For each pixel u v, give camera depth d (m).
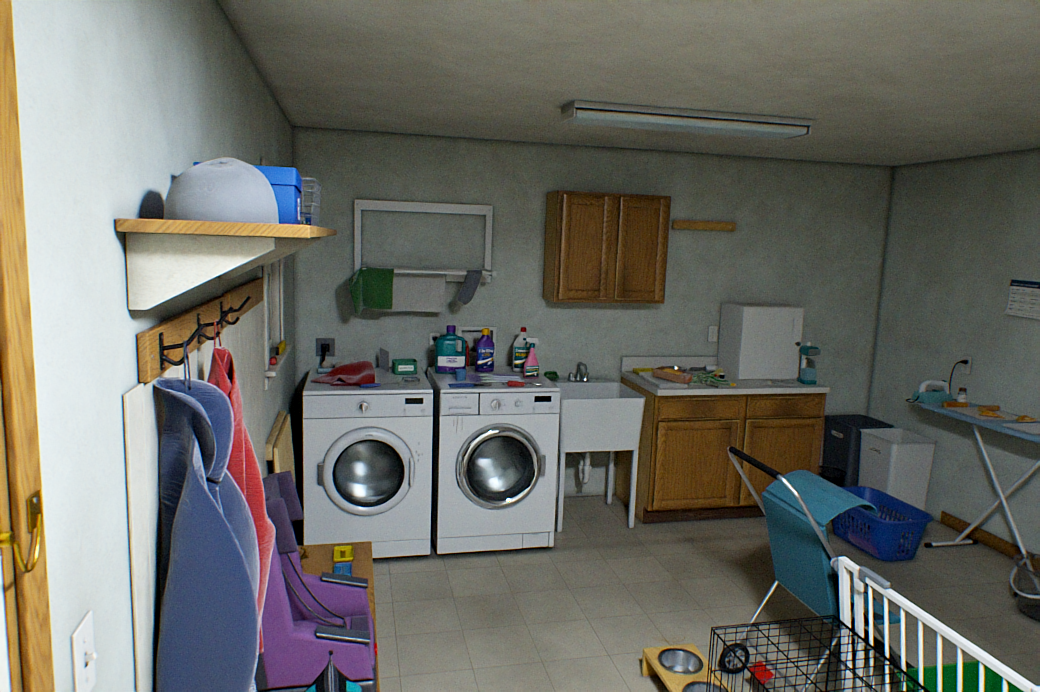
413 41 2.331
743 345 4.810
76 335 0.982
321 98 3.382
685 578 3.896
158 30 1.386
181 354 1.488
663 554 4.188
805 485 2.842
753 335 4.825
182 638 1.311
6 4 0.758
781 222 5.134
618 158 4.798
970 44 2.147
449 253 4.642
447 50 2.428
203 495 1.307
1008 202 4.343
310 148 4.361
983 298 4.515
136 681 1.245
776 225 5.128
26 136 0.831
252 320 2.602
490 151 4.604
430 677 2.944
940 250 4.847
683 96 3.047
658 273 4.634
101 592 1.081
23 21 0.823
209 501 1.309
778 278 5.194
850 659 2.517
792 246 5.181
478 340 4.426
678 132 4.031
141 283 1.197
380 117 3.874
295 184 1.487
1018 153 4.279
